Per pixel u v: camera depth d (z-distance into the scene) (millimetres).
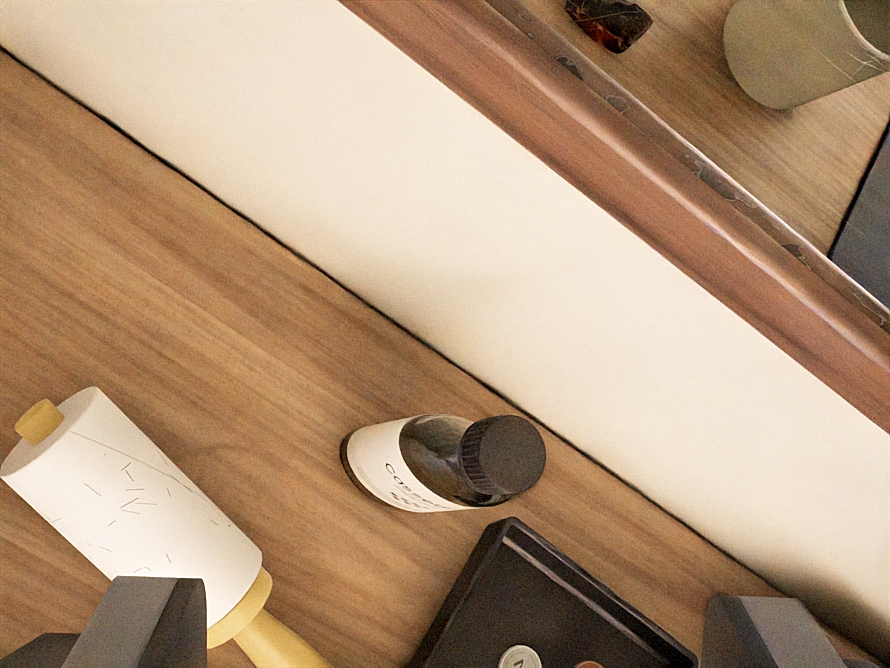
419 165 517
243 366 616
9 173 577
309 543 619
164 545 530
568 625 676
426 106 478
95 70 568
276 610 607
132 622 97
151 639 94
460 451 552
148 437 590
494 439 541
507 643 658
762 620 102
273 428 619
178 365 601
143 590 103
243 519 605
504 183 501
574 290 551
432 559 649
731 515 693
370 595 630
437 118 482
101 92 584
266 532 610
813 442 577
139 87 564
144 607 100
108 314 589
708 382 571
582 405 653
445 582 651
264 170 580
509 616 661
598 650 683
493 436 541
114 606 100
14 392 564
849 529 642
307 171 563
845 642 770
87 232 590
